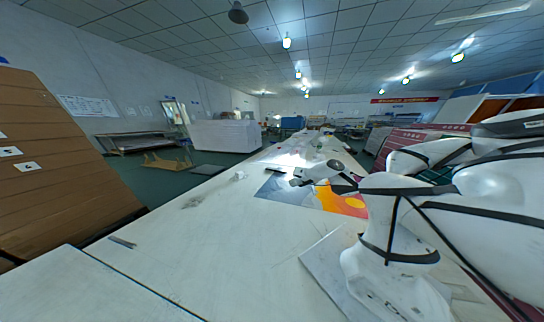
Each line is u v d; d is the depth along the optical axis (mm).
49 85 2552
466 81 6131
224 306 291
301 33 2842
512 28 2647
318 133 4303
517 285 120
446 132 994
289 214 577
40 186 748
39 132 730
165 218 549
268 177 951
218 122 3674
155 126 4365
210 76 5683
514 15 2323
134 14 2360
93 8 2238
